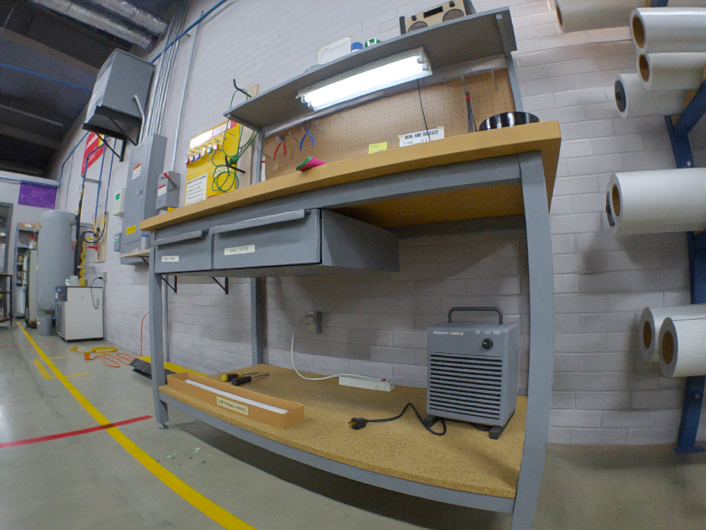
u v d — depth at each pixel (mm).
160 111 2636
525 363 1094
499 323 875
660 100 710
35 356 2034
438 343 908
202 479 862
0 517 400
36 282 3239
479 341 832
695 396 704
